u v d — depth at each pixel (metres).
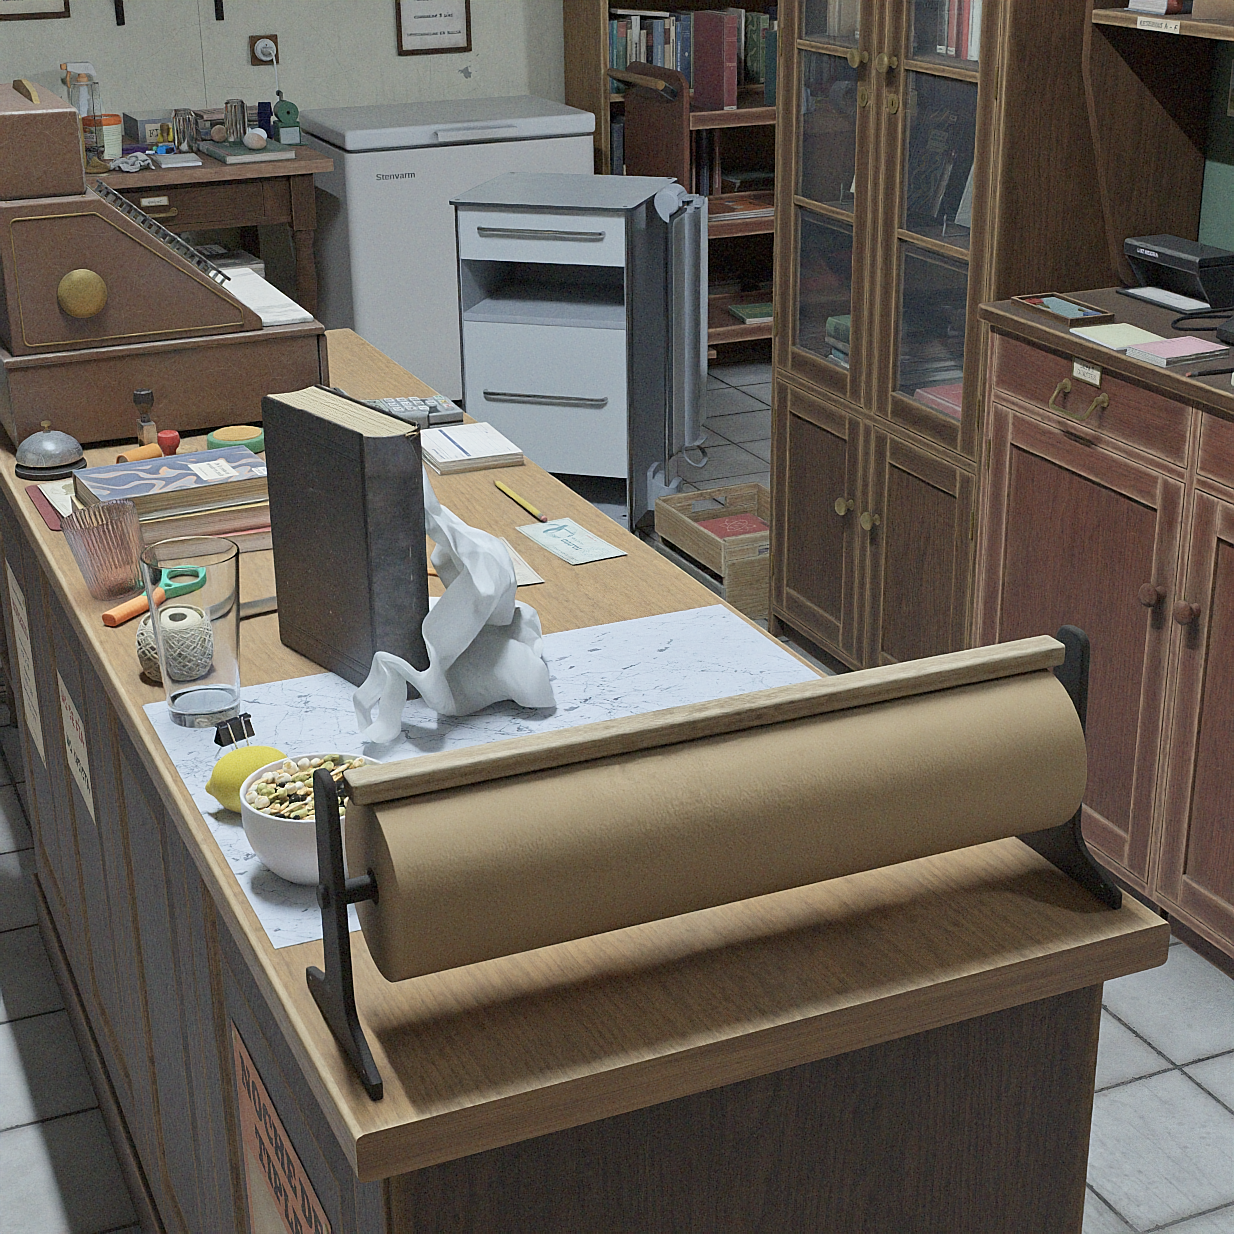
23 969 3.249
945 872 1.555
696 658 1.954
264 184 5.669
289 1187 1.641
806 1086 1.432
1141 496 3.144
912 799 1.403
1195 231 3.544
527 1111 1.300
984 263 3.511
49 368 2.572
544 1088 1.299
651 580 2.157
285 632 1.992
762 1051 1.363
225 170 5.567
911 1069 1.468
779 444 4.331
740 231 6.220
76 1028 3.019
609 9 6.429
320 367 2.723
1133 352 3.095
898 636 4.009
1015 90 3.386
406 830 1.280
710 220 6.294
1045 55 3.387
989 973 1.425
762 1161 1.439
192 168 5.551
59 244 2.530
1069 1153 1.567
